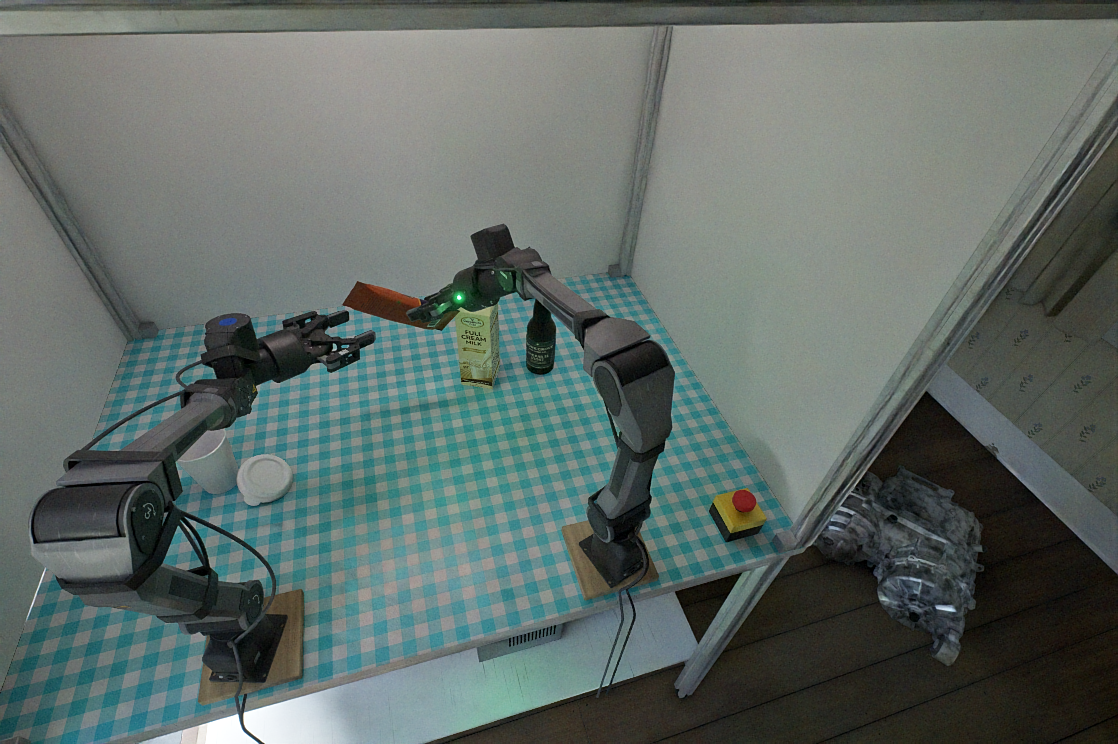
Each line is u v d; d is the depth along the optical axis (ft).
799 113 2.818
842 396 2.854
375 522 3.292
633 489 2.588
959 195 2.097
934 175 2.180
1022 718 5.461
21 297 3.167
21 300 3.163
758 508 3.294
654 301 4.833
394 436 3.752
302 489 3.424
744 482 3.638
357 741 4.390
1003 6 1.243
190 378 4.027
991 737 5.329
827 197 2.730
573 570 3.146
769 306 3.309
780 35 2.856
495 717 4.558
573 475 3.605
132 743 2.622
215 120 3.514
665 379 2.258
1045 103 1.780
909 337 2.411
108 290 3.953
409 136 3.913
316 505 3.351
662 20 1.059
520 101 3.966
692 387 4.236
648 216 4.672
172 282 4.145
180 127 3.486
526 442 3.776
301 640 2.770
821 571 6.448
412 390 4.059
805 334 3.046
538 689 4.722
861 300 2.632
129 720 2.525
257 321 4.506
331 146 3.813
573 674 4.820
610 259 5.171
